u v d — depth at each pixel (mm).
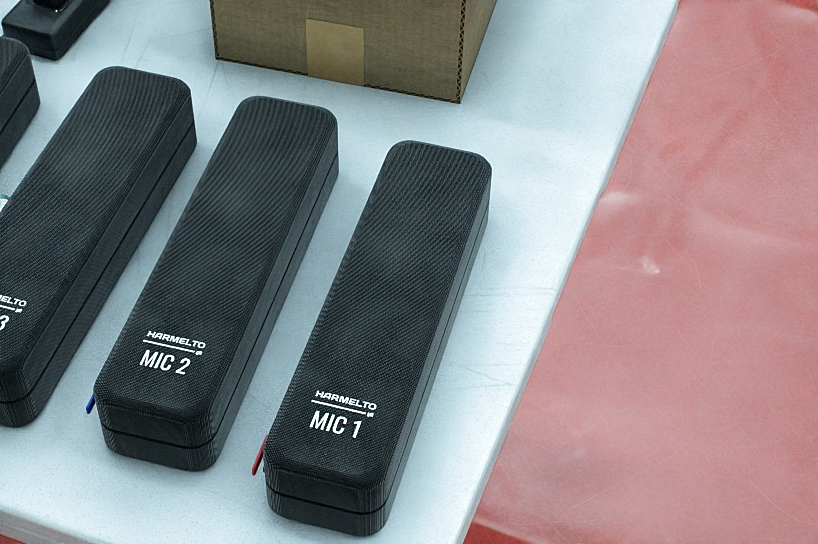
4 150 1083
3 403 903
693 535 1733
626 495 1770
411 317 914
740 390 1884
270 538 873
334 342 899
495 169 1098
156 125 1034
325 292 1010
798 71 2331
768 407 1866
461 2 1074
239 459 912
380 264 945
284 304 1001
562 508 1756
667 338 1943
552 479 1784
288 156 1014
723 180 2154
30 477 900
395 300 923
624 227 2084
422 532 878
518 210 1068
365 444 846
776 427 1844
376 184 998
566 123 1135
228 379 891
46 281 930
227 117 1133
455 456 917
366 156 1105
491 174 1013
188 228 964
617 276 2018
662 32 1220
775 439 1831
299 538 874
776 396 1878
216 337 900
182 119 1059
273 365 964
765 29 2404
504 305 1004
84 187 989
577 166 1101
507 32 1212
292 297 1006
